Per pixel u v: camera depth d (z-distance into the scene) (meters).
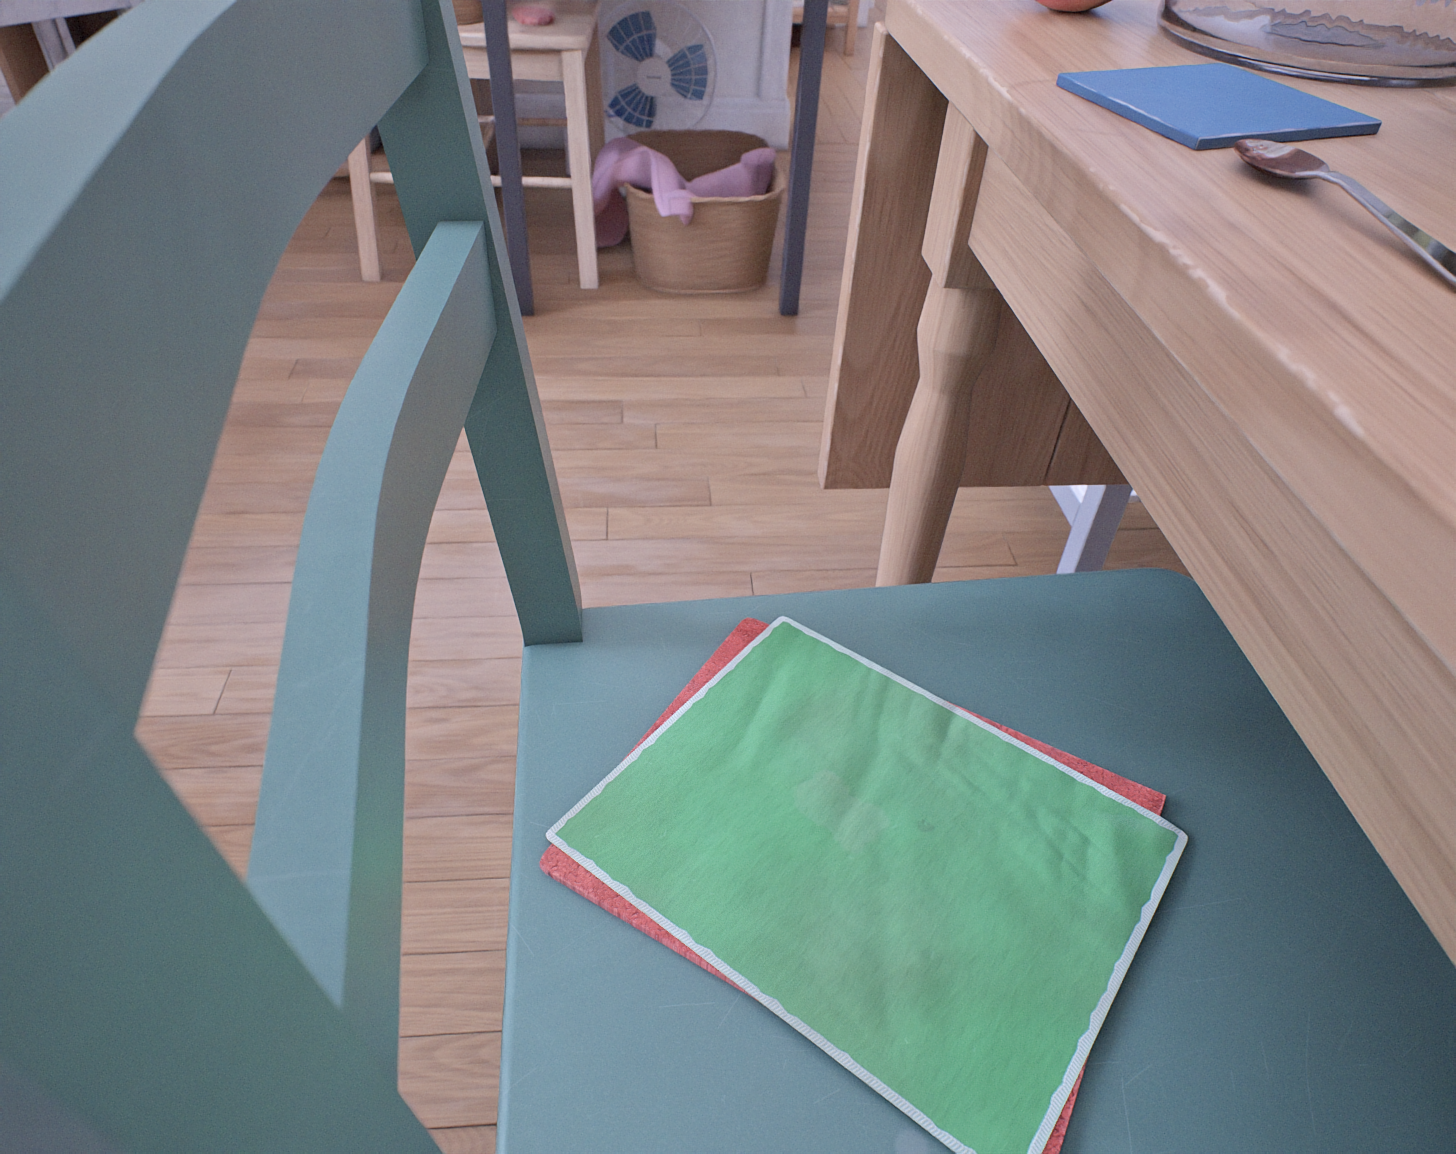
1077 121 0.383
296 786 0.188
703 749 0.508
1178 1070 0.398
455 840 0.991
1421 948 0.442
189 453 0.154
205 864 0.115
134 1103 0.096
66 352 0.115
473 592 1.273
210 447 0.165
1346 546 0.221
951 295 0.641
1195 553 0.368
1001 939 0.433
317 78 0.257
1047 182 0.374
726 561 1.337
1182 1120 0.383
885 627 0.589
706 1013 0.409
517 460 0.483
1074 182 0.352
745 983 0.414
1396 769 0.272
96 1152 0.094
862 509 1.437
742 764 0.502
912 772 0.501
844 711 0.531
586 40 1.685
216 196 0.186
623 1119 0.377
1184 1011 0.416
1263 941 0.442
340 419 0.286
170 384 0.149
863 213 0.686
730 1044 0.399
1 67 2.058
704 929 0.432
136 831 0.102
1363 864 0.474
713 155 2.165
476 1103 0.803
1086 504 1.081
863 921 0.438
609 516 1.405
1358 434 0.217
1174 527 0.382
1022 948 0.430
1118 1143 0.376
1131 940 0.435
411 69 0.340
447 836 0.994
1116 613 0.606
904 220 0.692
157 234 0.151
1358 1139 0.380
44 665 0.091
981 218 0.583
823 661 0.559
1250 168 0.347
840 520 1.415
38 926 0.086
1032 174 0.388
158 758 1.056
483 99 2.227
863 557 1.353
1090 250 0.341
